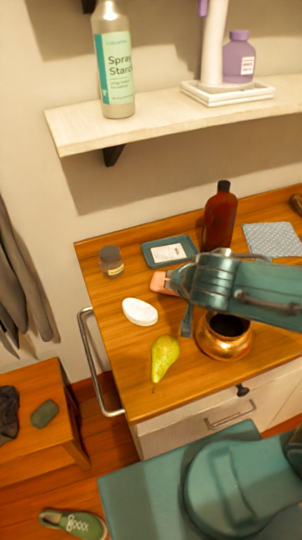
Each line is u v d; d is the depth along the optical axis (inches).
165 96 24.85
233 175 35.73
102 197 31.85
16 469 44.70
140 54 24.23
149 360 26.06
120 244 35.94
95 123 21.32
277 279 11.68
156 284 30.66
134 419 22.74
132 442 52.20
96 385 29.42
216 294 13.88
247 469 15.92
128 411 23.16
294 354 25.54
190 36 24.44
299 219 38.31
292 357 25.57
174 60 25.38
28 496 46.63
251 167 35.84
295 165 37.93
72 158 28.15
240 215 39.57
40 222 31.31
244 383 29.35
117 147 23.01
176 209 36.18
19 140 25.54
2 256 25.95
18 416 39.00
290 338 26.62
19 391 41.47
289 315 11.17
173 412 27.92
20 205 29.39
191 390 24.01
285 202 40.83
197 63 26.14
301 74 29.04
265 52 27.25
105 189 31.37
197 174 33.96
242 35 20.97
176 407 23.76
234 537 13.81
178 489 17.90
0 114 23.70
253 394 32.82
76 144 19.28
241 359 25.58
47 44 21.62
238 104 22.62
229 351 23.52
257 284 12.26
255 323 27.98
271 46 27.02
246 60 21.60
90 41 22.44
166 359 24.26
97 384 29.49
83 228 33.54
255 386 31.20
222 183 29.37
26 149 26.23
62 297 39.26
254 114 22.02
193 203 36.46
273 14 25.04
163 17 22.86
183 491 17.81
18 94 23.22
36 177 28.16
